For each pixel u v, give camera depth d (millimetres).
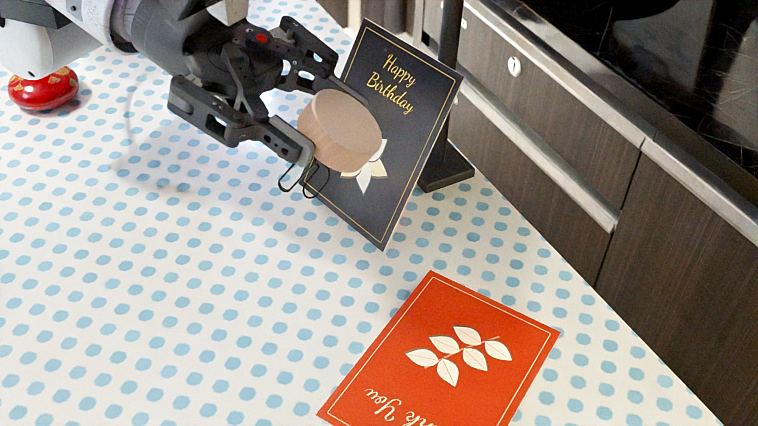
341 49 957
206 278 674
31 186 754
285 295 663
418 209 748
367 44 704
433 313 651
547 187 1147
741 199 847
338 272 685
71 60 678
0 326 629
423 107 667
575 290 679
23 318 636
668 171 905
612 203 1023
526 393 598
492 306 659
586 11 1032
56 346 616
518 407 588
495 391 597
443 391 595
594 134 1012
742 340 889
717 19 1028
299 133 527
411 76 673
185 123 836
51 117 836
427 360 616
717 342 927
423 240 718
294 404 585
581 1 1052
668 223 939
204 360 611
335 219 734
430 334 635
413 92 673
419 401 588
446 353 622
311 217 735
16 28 629
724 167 819
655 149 917
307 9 1028
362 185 715
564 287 681
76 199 743
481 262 700
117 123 832
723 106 880
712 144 827
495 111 1211
